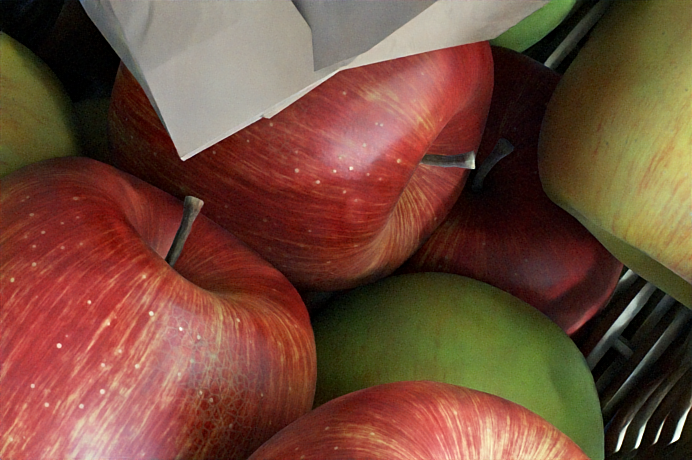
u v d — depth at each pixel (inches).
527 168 14.35
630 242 12.47
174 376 10.76
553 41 17.02
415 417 10.00
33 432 10.65
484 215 14.24
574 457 10.46
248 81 10.38
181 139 10.27
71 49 15.06
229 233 12.42
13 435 10.68
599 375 16.08
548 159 13.07
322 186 12.03
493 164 14.28
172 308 10.83
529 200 14.20
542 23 15.84
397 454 9.75
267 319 11.38
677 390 15.03
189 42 10.35
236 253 12.19
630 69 12.48
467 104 12.92
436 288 13.30
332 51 10.46
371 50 11.15
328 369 12.86
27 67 12.99
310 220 12.19
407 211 13.28
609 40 12.80
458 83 12.35
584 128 12.64
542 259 13.98
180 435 10.83
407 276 13.63
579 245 14.09
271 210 12.18
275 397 11.25
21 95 12.68
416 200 13.35
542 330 13.31
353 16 10.39
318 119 11.90
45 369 10.61
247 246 12.38
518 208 14.19
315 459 9.72
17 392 10.64
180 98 10.30
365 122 11.94
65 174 11.33
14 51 13.02
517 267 13.95
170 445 10.82
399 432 9.87
